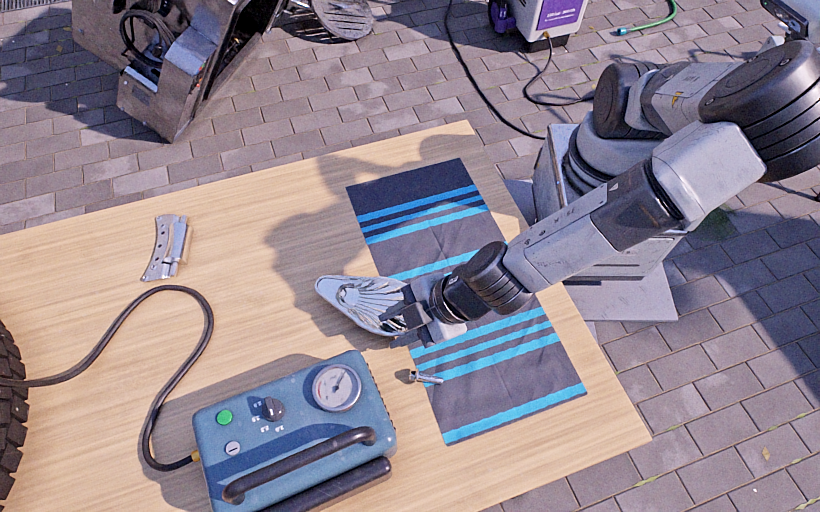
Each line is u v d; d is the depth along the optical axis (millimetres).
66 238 915
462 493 718
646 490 1434
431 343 722
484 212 962
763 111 446
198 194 970
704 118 491
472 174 1009
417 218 952
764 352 1651
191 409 768
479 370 807
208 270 888
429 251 916
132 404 770
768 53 478
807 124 442
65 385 782
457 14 2503
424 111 2164
